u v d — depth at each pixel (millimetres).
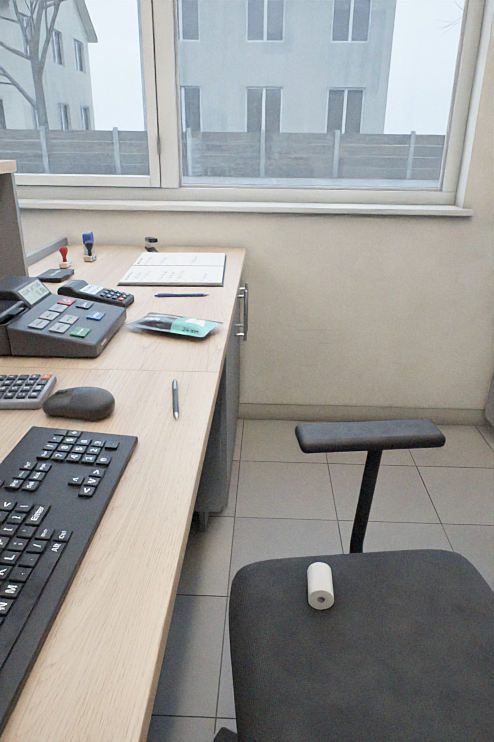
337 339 2245
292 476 1999
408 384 2312
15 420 820
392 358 2269
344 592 853
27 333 1024
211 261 1797
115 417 833
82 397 815
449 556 935
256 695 706
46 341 1028
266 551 1639
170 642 1342
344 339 2244
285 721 666
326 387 2330
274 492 1909
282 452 2149
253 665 745
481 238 2069
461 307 2175
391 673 729
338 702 688
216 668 1278
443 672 731
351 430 936
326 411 2366
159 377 971
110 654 455
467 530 1737
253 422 2370
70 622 484
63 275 1588
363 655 755
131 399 889
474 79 1943
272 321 2225
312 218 2063
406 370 2287
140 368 1007
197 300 1420
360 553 954
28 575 514
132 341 1136
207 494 1657
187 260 1807
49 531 570
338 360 2281
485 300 2161
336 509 1826
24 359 1039
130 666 445
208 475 1631
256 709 690
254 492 1908
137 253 1962
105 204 2036
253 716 685
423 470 2045
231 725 1156
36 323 1055
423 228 2062
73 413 812
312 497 1885
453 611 823
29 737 392
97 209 2046
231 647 823
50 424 810
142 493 658
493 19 1797
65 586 510
